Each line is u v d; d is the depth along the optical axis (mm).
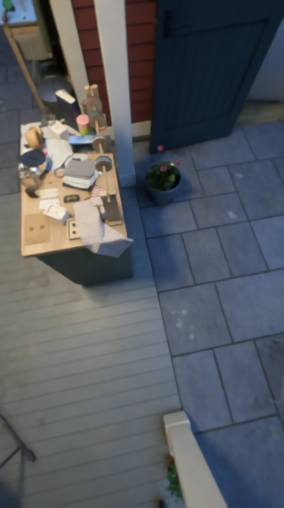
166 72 1500
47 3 1461
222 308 1676
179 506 1283
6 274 1760
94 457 1360
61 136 1155
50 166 1142
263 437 1397
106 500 1292
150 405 1455
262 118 2348
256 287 1728
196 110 1872
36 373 1519
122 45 1040
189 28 1308
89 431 1406
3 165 2135
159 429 1410
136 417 1432
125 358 1552
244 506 1283
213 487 767
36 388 1488
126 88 1227
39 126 1239
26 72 1983
